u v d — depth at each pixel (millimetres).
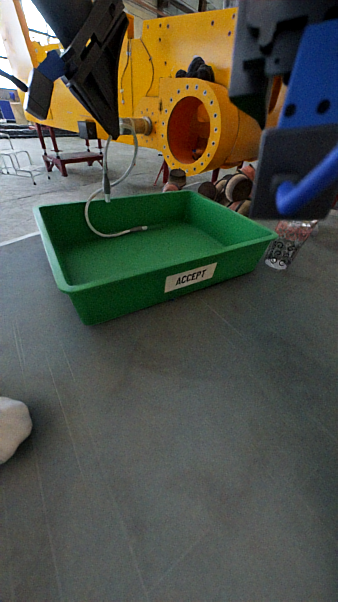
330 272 414
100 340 261
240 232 400
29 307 295
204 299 331
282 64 102
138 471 170
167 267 256
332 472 177
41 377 222
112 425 193
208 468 174
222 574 134
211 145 1814
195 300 328
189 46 1831
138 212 461
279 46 100
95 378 225
